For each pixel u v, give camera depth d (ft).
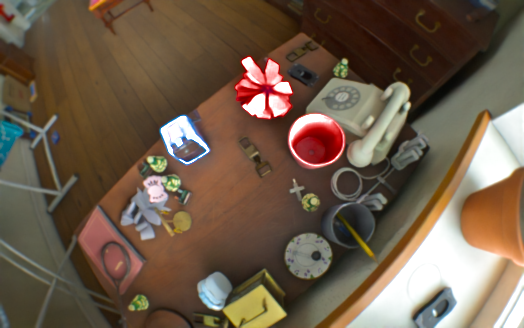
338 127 1.368
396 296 0.826
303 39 1.935
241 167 1.624
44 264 2.839
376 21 2.760
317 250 1.453
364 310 0.816
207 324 1.294
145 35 5.165
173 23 5.238
